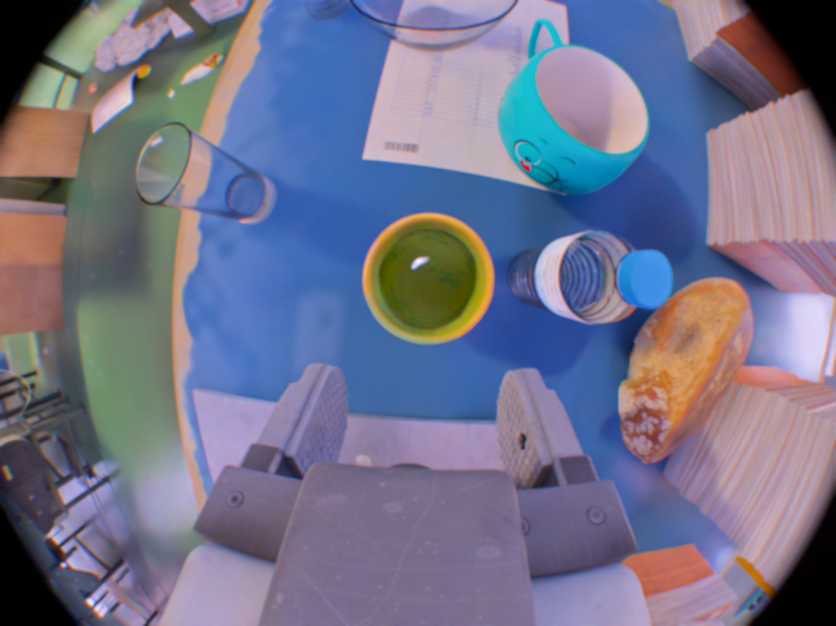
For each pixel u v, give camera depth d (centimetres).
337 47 25.5
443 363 29.7
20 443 63.3
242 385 31.3
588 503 5.0
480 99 25.8
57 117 76.4
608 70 15.9
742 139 17.6
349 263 28.8
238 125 27.3
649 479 30.5
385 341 29.7
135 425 123.2
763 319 26.4
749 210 18.5
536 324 28.7
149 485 129.9
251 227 28.8
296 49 25.7
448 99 26.0
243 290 29.8
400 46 25.3
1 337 137.1
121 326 115.0
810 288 17.9
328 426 10.1
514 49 24.6
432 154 27.0
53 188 105.1
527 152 20.0
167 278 109.6
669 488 30.6
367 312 29.4
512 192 27.1
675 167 25.1
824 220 8.8
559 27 23.5
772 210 15.2
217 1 81.4
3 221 61.2
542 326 28.7
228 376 31.3
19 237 75.9
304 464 7.7
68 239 111.3
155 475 127.6
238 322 30.3
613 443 30.0
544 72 18.7
